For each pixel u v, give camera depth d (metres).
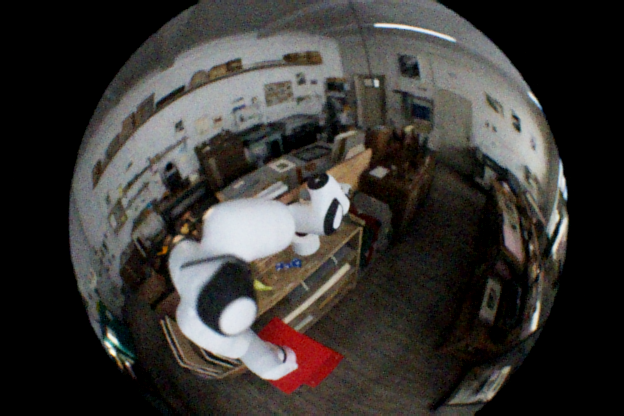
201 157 2.358
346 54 3.279
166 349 0.894
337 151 1.687
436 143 3.504
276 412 0.635
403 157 2.104
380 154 2.033
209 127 2.538
